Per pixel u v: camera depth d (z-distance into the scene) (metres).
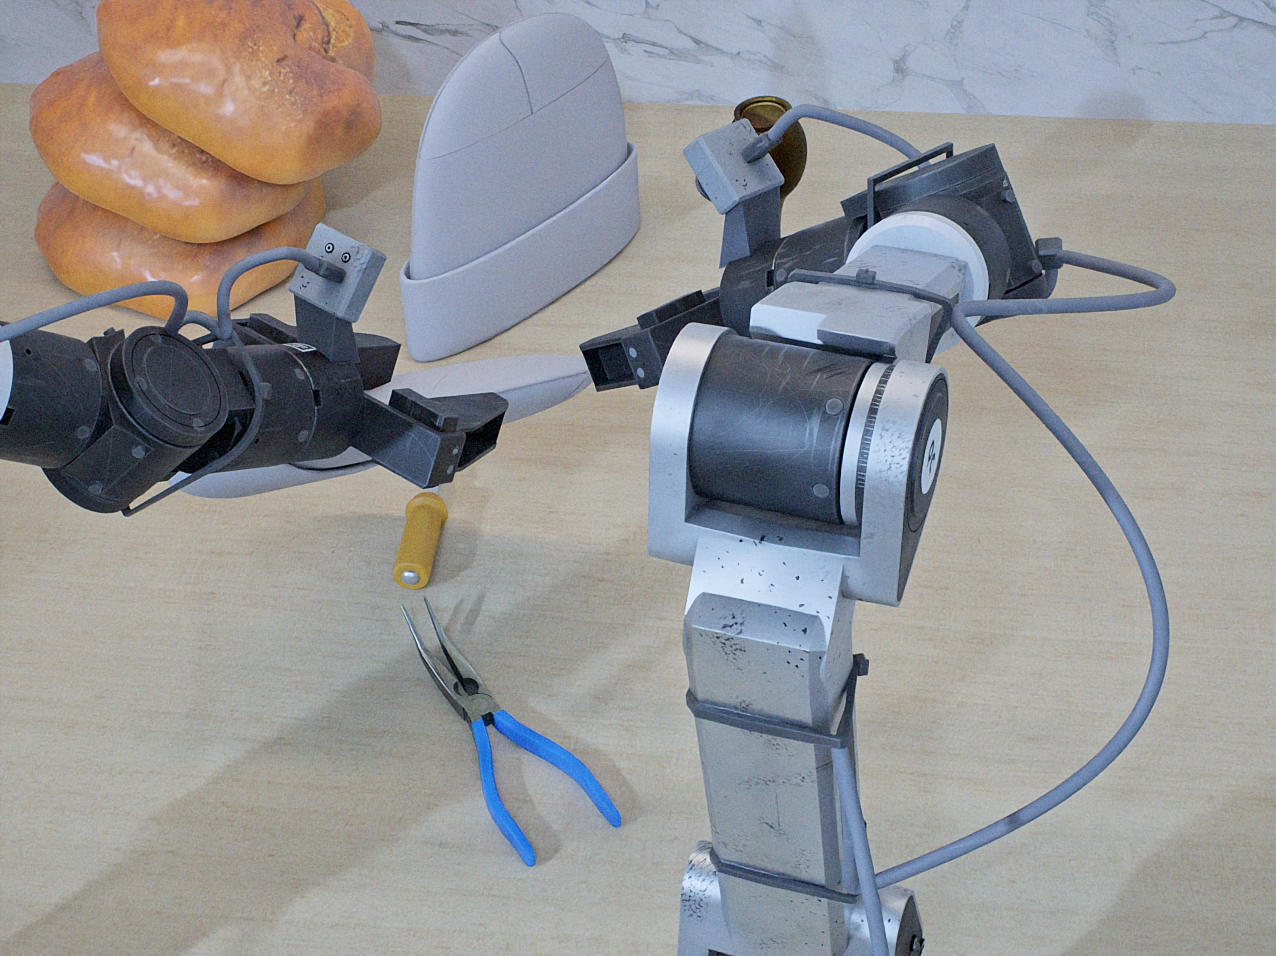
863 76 1.897
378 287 1.756
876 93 1.905
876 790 1.364
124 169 1.673
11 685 1.455
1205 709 1.402
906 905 1.003
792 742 0.895
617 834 1.347
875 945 0.879
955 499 1.552
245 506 1.574
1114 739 0.915
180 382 1.104
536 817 1.359
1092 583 1.487
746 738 0.902
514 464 1.596
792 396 0.849
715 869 1.019
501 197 1.652
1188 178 1.824
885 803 1.356
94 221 1.729
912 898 1.015
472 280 1.661
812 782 0.910
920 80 1.893
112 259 1.722
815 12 1.868
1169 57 1.853
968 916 1.293
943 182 1.065
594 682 1.439
